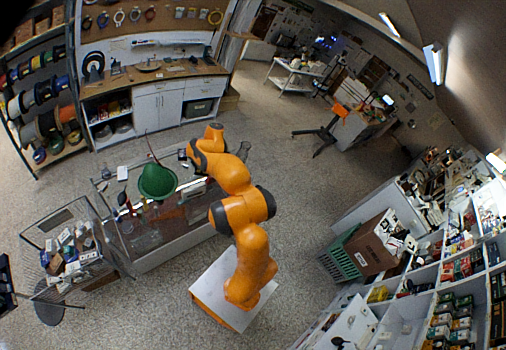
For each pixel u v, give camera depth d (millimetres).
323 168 3269
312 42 5462
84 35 697
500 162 750
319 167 3232
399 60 4783
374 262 1689
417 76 4652
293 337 1746
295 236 2359
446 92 1483
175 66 1746
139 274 1440
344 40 5719
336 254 2048
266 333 1671
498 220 846
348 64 6243
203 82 1981
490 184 1182
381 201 1964
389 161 4934
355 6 2605
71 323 876
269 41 4539
